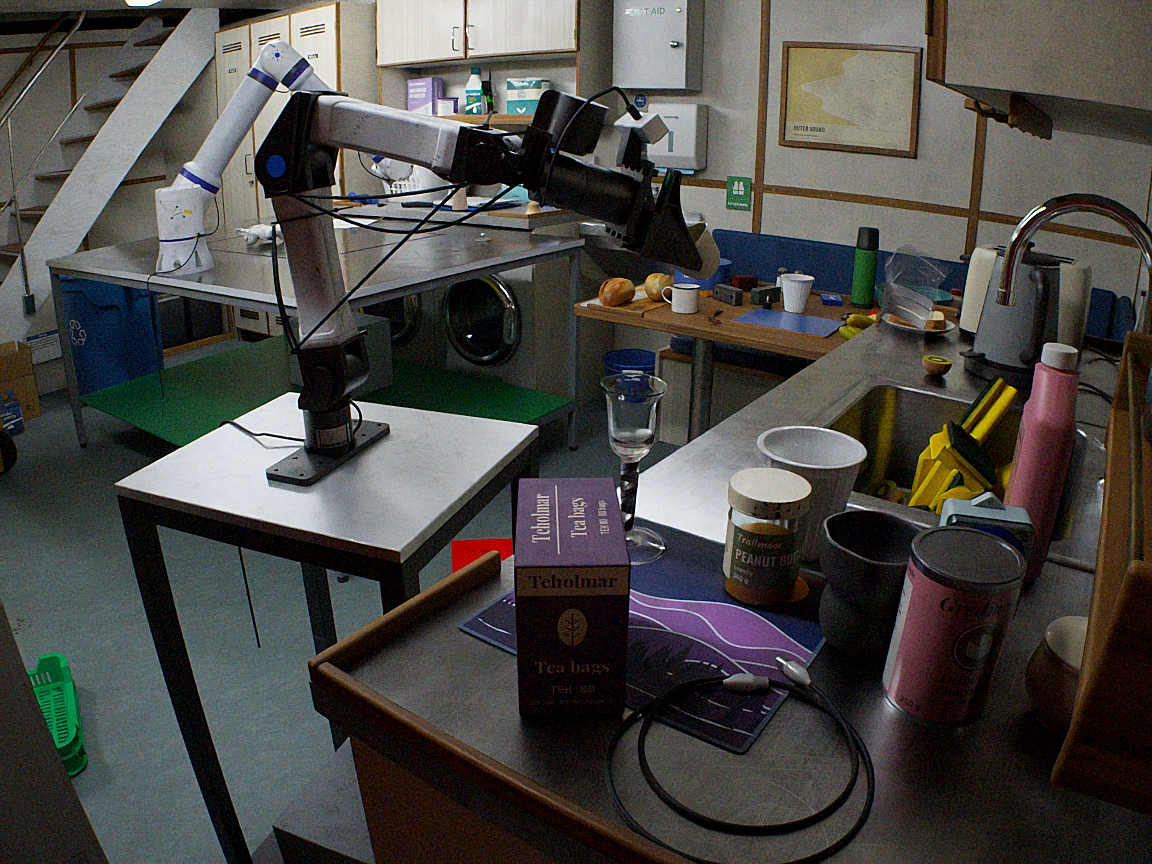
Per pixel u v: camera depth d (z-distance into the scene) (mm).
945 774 506
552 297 3498
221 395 3308
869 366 1395
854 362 1415
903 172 2937
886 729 553
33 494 2898
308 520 886
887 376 1343
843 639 629
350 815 1268
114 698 1845
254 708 1862
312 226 923
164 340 4696
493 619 684
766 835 468
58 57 4191
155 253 2978
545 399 3272
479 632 666
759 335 2242
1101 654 276
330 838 1218
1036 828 451
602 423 3672
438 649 646
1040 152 2604
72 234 3963
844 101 2965
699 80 3266
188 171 2575
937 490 1127
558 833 475
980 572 518
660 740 551
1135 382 532
